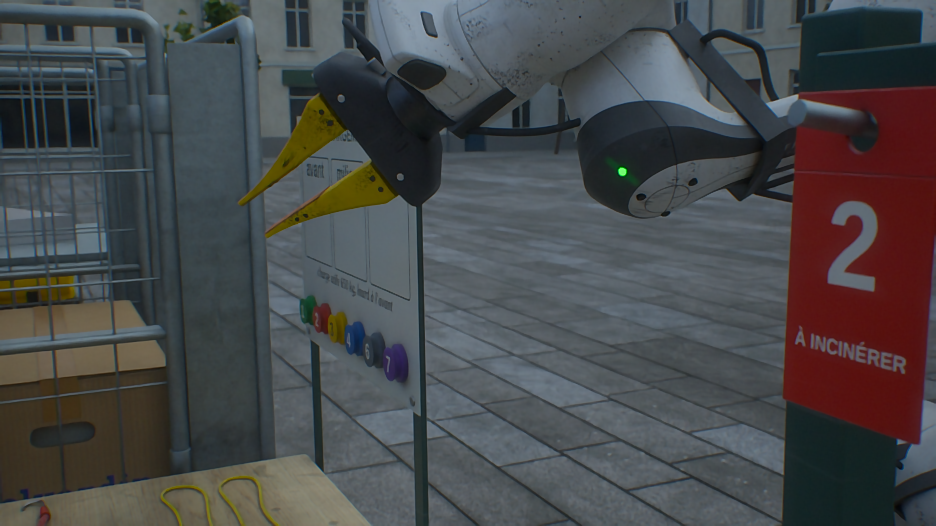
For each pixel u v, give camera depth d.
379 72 0.724
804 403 0.414
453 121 0.691
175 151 1.338
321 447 1.336
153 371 1.411
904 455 0.832
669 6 0.678
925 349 0.360
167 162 1.327
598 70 0.685
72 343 1.309
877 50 0.428
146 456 1.423
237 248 1.393
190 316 1.377
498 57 0.657
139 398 1.408
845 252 0.389
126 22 1.282
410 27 0.646
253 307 1.413
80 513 1.170
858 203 0.382
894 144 0.365
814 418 0.490
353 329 1.103
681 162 0.652
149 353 1.499
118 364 1.430
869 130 0.375
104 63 1.995
